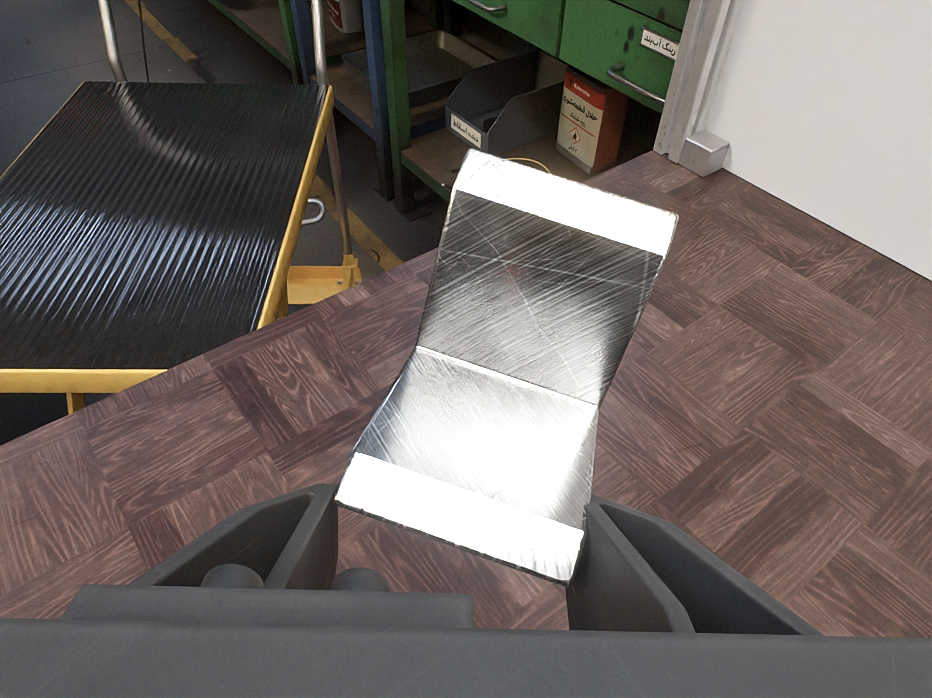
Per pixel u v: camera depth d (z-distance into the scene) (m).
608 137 1.729
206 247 0.879
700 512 0.480
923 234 0.654
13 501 0.473
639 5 0.988
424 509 0.093
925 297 0.650
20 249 0.867
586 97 1.680
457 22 2.374
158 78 2.597
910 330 0.617
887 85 0.621
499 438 0.105
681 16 0.938
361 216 2.000
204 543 0.080
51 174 0.990
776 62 0.695
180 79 2.596
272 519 0.089
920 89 0.601
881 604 0.436
